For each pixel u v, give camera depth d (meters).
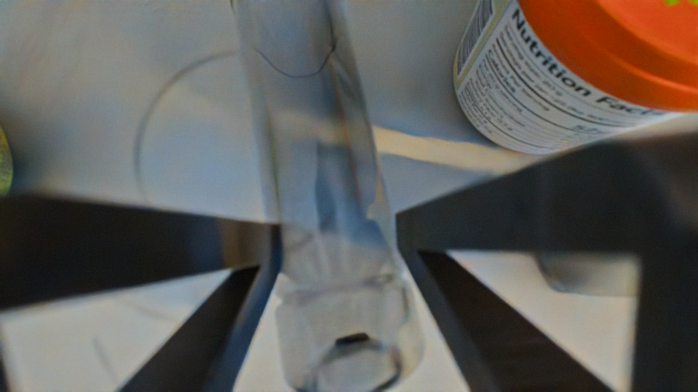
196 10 0.226
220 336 0.065
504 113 0.180
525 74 0.146
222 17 0.226
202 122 0.216
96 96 0.217
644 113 0.132
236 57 0.222
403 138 0.217
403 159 0.216
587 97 0.133
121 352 0.198
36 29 0.222
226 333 0.065
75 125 0.215
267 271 0.087
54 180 0.210
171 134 0.215
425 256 0.082
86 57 0.221
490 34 0.156
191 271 0.053
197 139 0.215
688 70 0.105
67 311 0.201
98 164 0.212
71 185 0.210
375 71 0.223
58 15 0.224
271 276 0.090
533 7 0.118
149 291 0.203
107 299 0.202
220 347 0.062
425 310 0.204
